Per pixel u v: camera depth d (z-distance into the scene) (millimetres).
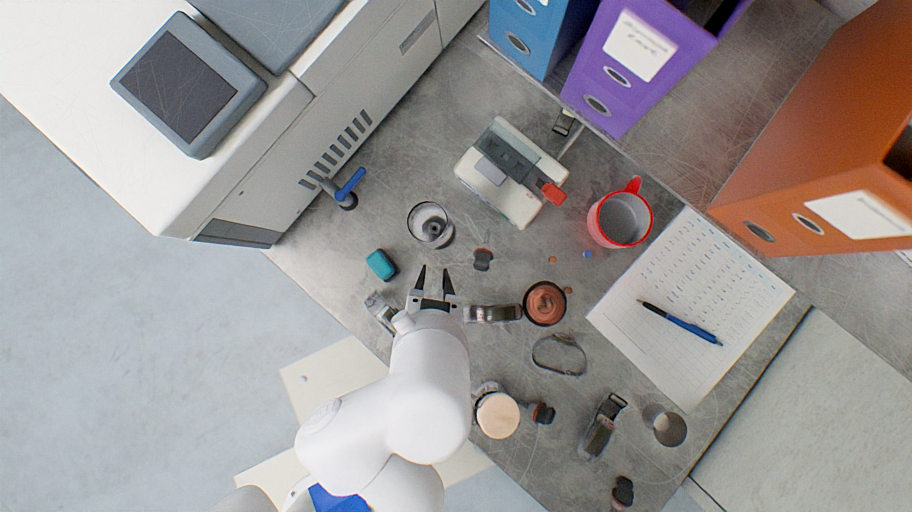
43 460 1943
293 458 1143
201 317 2005
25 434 1958
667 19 419
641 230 1082
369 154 1168
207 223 824
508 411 974
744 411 1061
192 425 1949
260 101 756
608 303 1095
